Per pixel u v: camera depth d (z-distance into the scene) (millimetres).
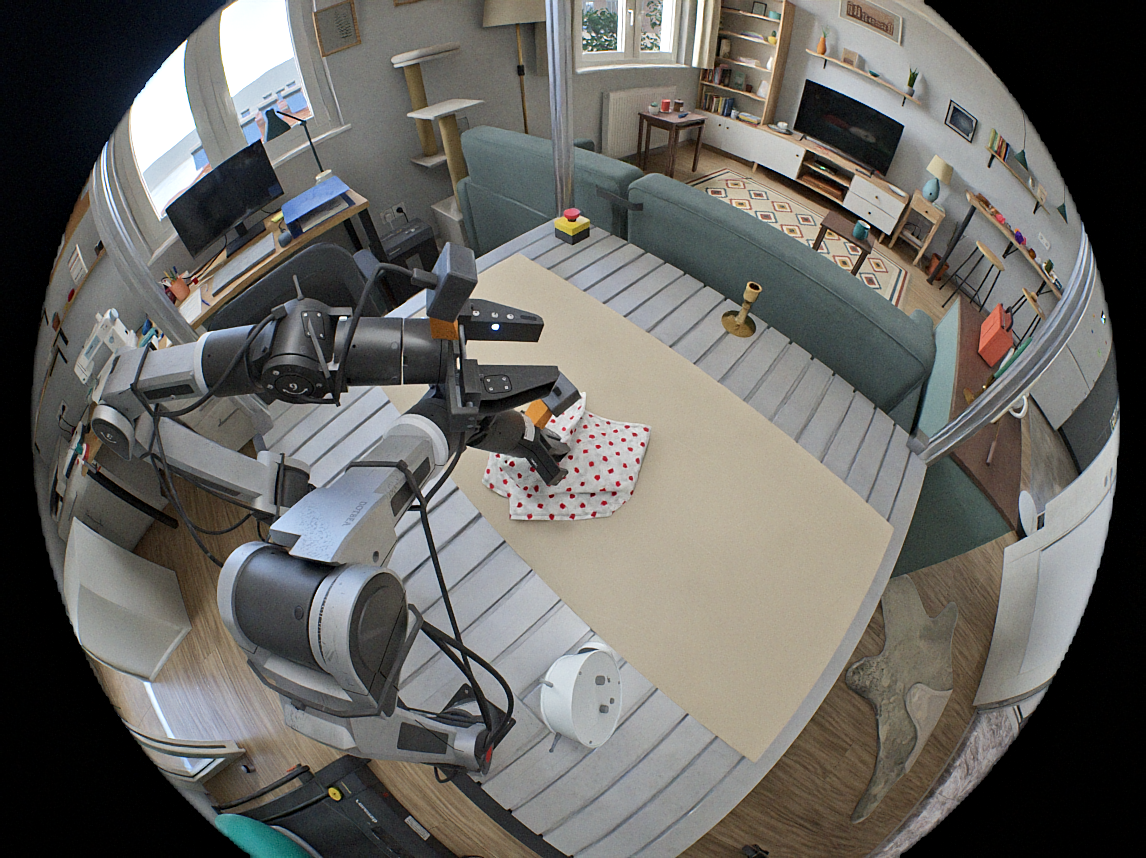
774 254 726
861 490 563
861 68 1578
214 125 786
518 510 551
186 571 1094
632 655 452
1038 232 1032
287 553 154
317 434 643
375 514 181
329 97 1159
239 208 1065
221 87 651
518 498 559
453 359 311
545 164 1044
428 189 1926
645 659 449
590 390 680
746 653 442
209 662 890
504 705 407
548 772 365
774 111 2534
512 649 470
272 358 218
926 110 1385
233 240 1186
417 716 203
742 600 484
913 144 1738
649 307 796
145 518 1098
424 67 1325
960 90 886
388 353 262
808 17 1499
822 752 788
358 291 833
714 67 2434
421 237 1737
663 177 884
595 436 601
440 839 667
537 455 464
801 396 671
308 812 577
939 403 733
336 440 636
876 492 558
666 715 405
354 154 1448
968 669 784
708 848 636
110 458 855
